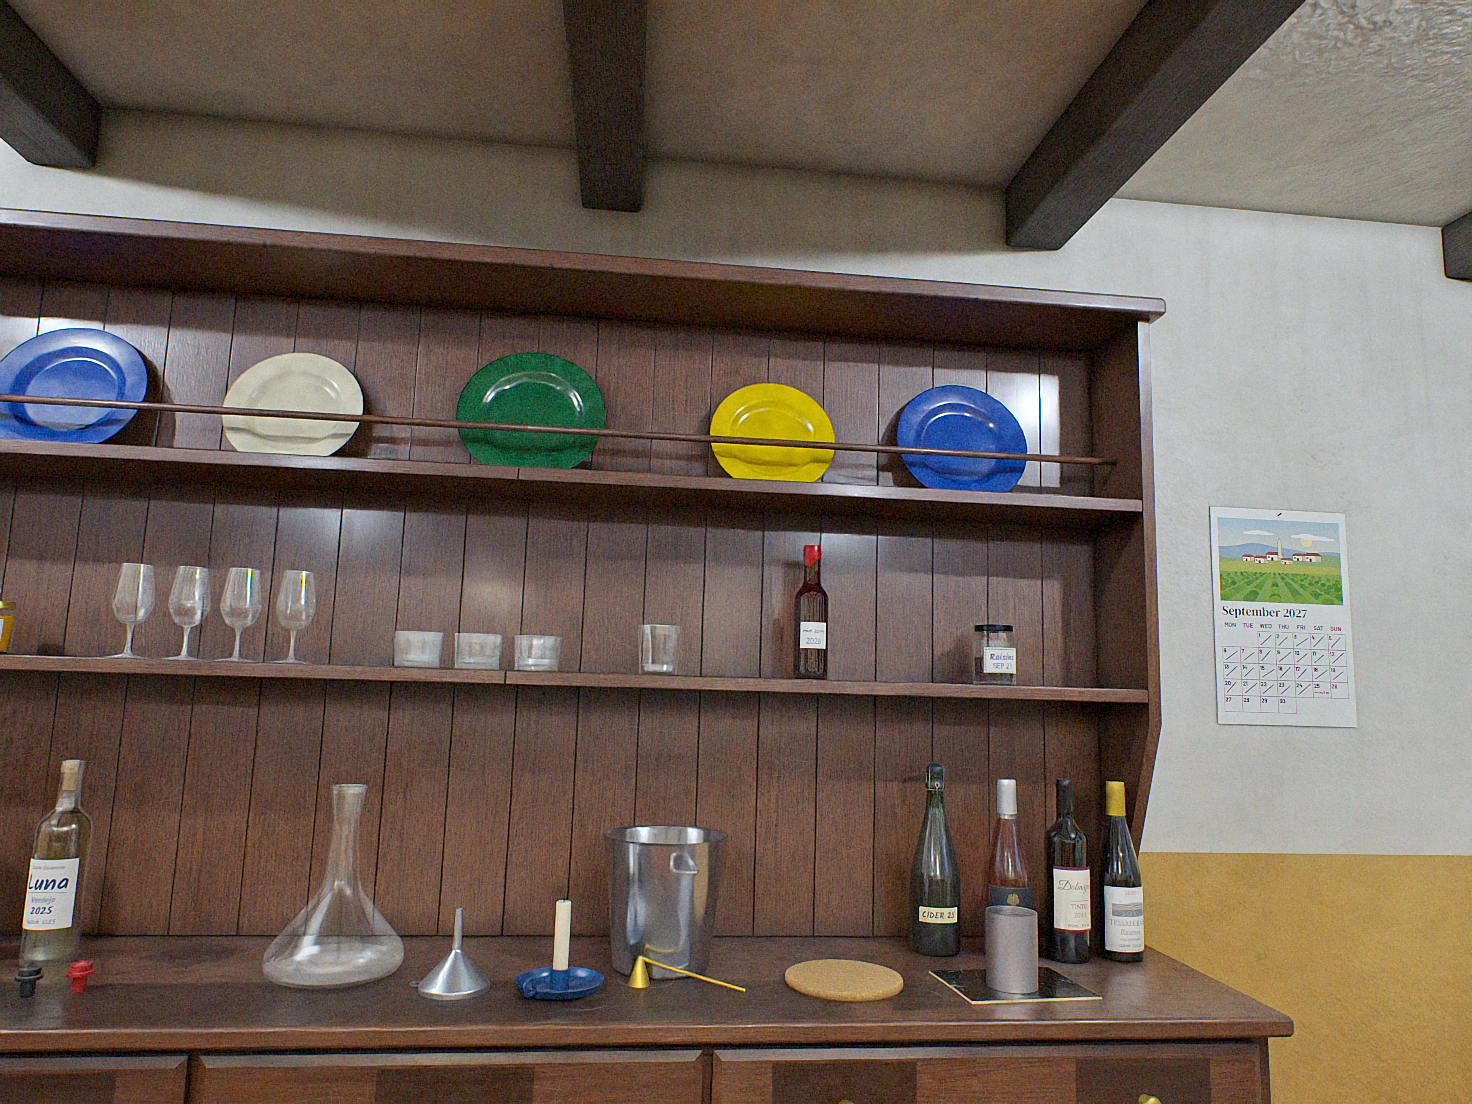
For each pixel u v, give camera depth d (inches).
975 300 69.57
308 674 61.73
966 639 74.69
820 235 79.22
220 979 56.46
